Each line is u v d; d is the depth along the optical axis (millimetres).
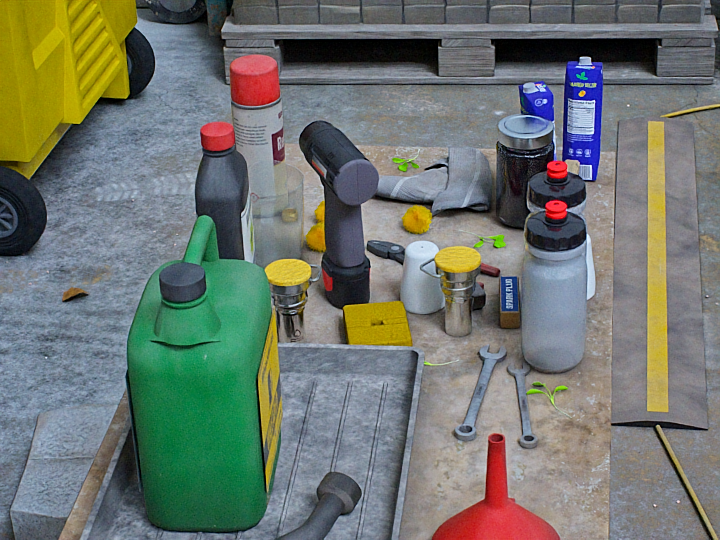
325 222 2053
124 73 4099
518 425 1854
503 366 1955
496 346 1992
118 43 3941
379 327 1988
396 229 2246
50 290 3403
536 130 2172
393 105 4104
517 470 1784
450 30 4122
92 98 3689
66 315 3317
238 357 1602
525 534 1623
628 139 3880
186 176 3817
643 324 3187
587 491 1749
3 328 3284
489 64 4160
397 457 1803
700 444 2879
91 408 2878
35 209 3451
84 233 3603
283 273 1957
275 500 1749
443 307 2071
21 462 2906
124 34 3979
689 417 2933
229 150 1939
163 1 4580
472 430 1835
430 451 1819
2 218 3480
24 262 3505
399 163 2413
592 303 2067
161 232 3595
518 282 2072
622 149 3842
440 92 4160
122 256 3512
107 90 4128
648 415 2932
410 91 4171
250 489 1677
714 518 2708
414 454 1815
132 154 3924
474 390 1915
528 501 1739
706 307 3257
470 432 1832
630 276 3349
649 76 4146
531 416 1867
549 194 1930
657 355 3092
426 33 4130
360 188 1972
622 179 3714
